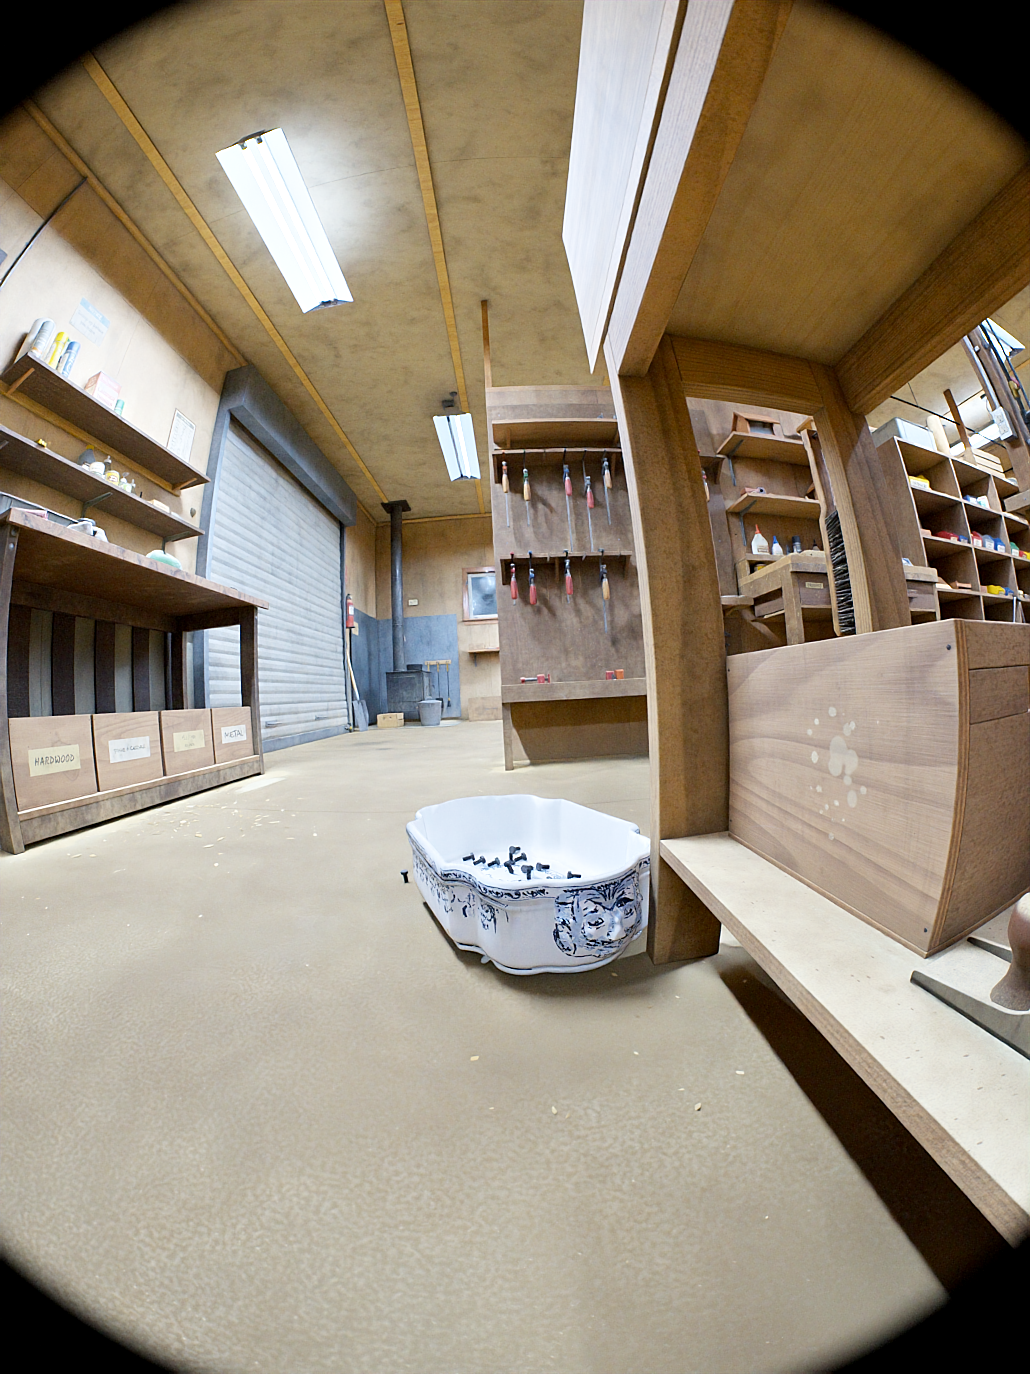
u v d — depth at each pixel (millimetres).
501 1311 83
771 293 372
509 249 1890
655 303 353
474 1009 428
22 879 554
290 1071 304
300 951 537
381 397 3375
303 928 606
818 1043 277
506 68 643
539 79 707
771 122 128
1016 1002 84
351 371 2955
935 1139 57
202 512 2342
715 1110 240
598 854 715
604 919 449
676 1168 190
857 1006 155
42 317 741
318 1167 196
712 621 486
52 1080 170
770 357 487
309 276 1647
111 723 1125
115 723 1144
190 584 1567
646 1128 237
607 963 481
